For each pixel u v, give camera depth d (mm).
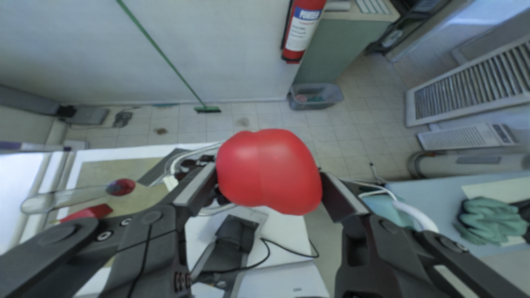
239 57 875
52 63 817
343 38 904
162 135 1317
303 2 510
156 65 893
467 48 1954
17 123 1014
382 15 770
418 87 1598
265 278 300
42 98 1029
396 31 1674
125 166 376
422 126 1594
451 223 424
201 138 1337
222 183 68
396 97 1719
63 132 1245
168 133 1328
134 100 1326
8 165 345
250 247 266
